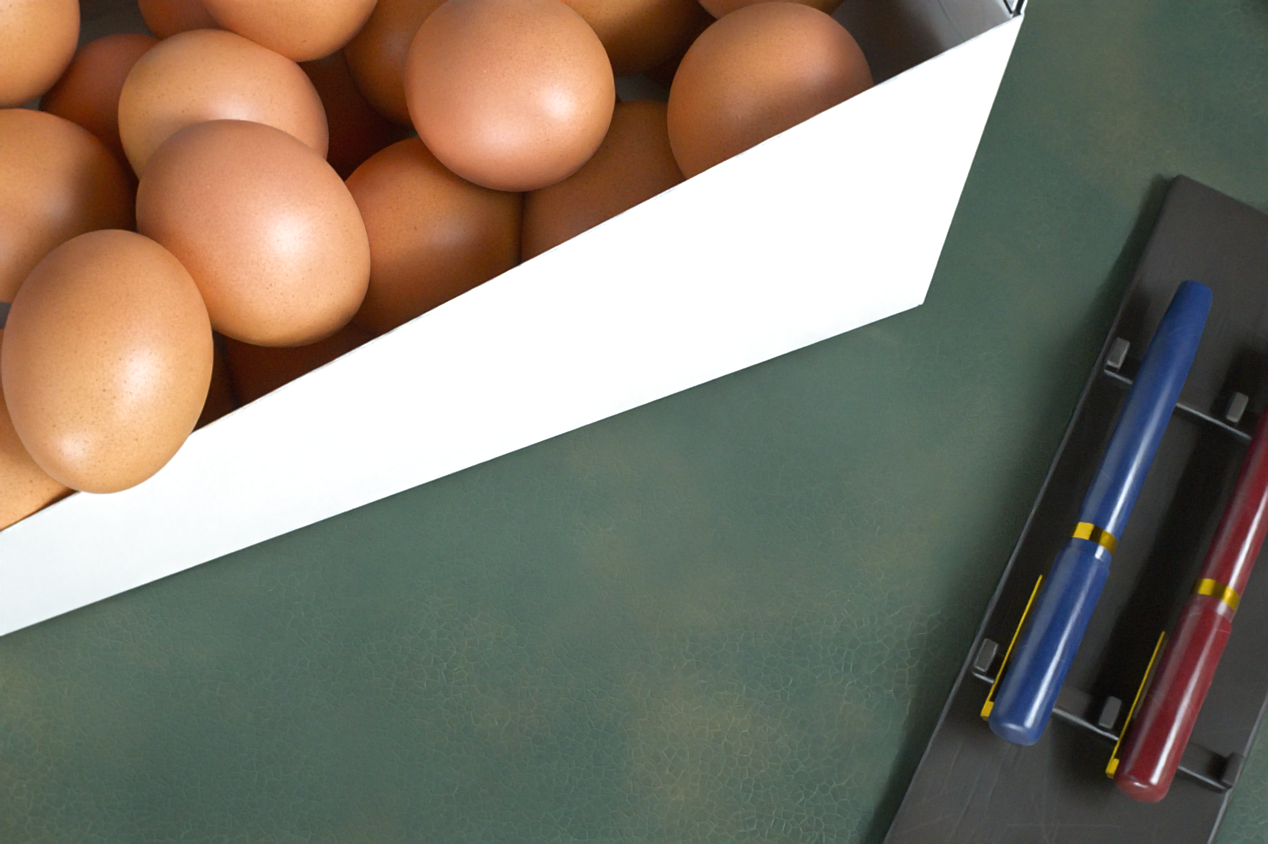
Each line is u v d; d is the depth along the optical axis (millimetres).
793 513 702
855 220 653
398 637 684
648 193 644
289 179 610
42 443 588
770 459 707
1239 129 748
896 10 662
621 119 652
